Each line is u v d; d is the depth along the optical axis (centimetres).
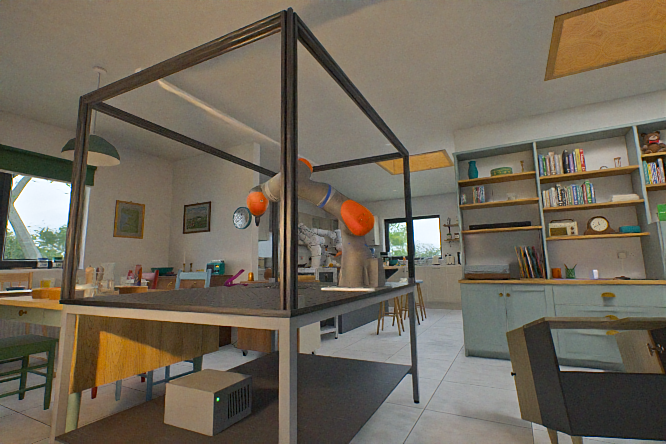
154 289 274.6
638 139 325.7
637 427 138.8
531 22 228.6
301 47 250.1
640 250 315.2
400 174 603.5
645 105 326.2
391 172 584.5
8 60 259.1
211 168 467.0
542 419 168.5
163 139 421.5
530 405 184.1
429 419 199.3
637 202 302.0
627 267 318.1
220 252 439.3
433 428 188.3
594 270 307.7
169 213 495.6
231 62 266.8
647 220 295.3
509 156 378.1
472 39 244.8
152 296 155.0
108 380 170.4
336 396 177.6
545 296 305.6
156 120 367.7
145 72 141.5
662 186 297.5
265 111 351.3
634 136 306.4
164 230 486.1
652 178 299.8
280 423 93.3
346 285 172.8
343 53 258.1
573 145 350.4
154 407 167.7
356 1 207.7
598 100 340.7
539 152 364.5
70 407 163.3
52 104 328.4
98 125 377.6
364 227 175.9
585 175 328.3
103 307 135.6
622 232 306.3
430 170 581.5
